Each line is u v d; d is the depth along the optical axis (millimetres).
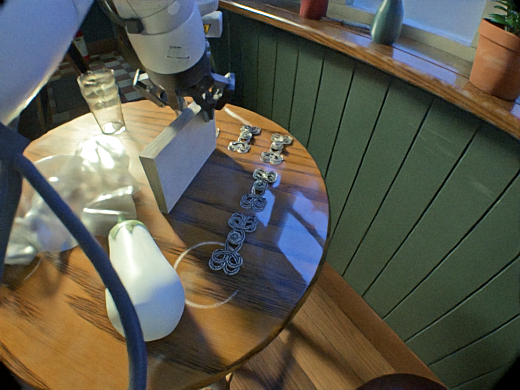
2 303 282
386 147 606
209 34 335
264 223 390
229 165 480
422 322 702
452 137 472
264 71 878
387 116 573
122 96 2213
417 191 580
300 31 590
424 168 545
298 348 917
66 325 275
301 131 839
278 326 290
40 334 264
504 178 417
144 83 345
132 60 2481
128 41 2348
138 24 208
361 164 692
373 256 780
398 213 647
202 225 384
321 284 1072
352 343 930
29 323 271
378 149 626
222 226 384
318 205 419
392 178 624
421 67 423
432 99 478
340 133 707
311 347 920
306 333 955
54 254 338
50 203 97
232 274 330
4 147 91
